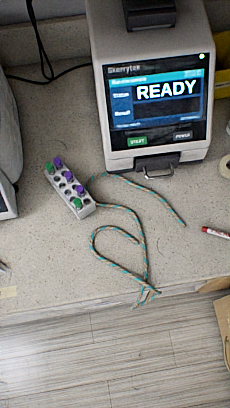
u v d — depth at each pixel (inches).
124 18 28.93
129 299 53.17
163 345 64.73
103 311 66.56
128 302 57.48
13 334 65.35
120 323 65.90
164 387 62.61
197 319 66.11
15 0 33.45
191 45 28.09
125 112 29.85
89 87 39.14
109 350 64.48
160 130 31.02
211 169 36.10
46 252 33.49
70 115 38.06
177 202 35.01
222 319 60.46
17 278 32.75
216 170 36.06
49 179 34.14
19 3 33.81
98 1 29.49
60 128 37.58
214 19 38.55
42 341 64.97
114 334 65.32
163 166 34.26
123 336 65.21
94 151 36.75
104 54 27.84
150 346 64.68
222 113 38.10
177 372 63.35
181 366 63.66
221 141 37.07
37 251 33.52
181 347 64.63
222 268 33.01
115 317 66.23
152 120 30.45
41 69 37.11
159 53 27.92
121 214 34.63
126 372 63.36
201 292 63.01
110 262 32.85
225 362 57.63
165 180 35.74
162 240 33.83
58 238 33.90
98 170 36.09
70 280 32.68
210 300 67.16
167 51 27.96
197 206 34.88
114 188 35.48
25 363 63.83
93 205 33.43
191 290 63.56
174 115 30.42
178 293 63.39
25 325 65.83
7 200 31.60
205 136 31.74
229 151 36.71
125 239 33.86
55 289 32.44
